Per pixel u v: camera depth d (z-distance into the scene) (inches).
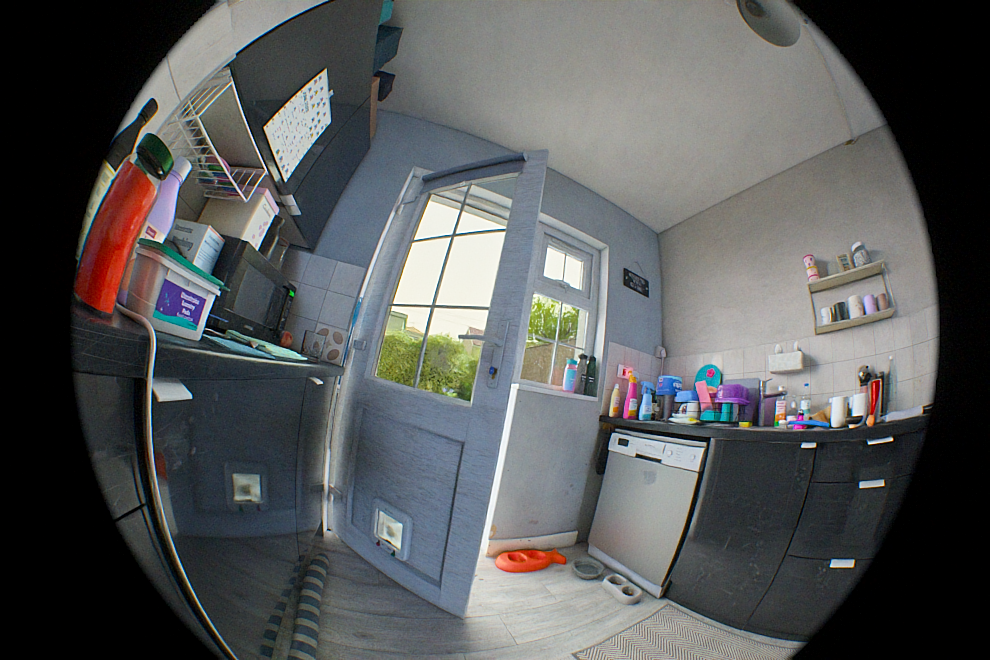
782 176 35.27
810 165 25.19
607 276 68.37
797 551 9.71
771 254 41.64
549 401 55.36
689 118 37.90
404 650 13.96
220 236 15.38
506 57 35.98
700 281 63.70
